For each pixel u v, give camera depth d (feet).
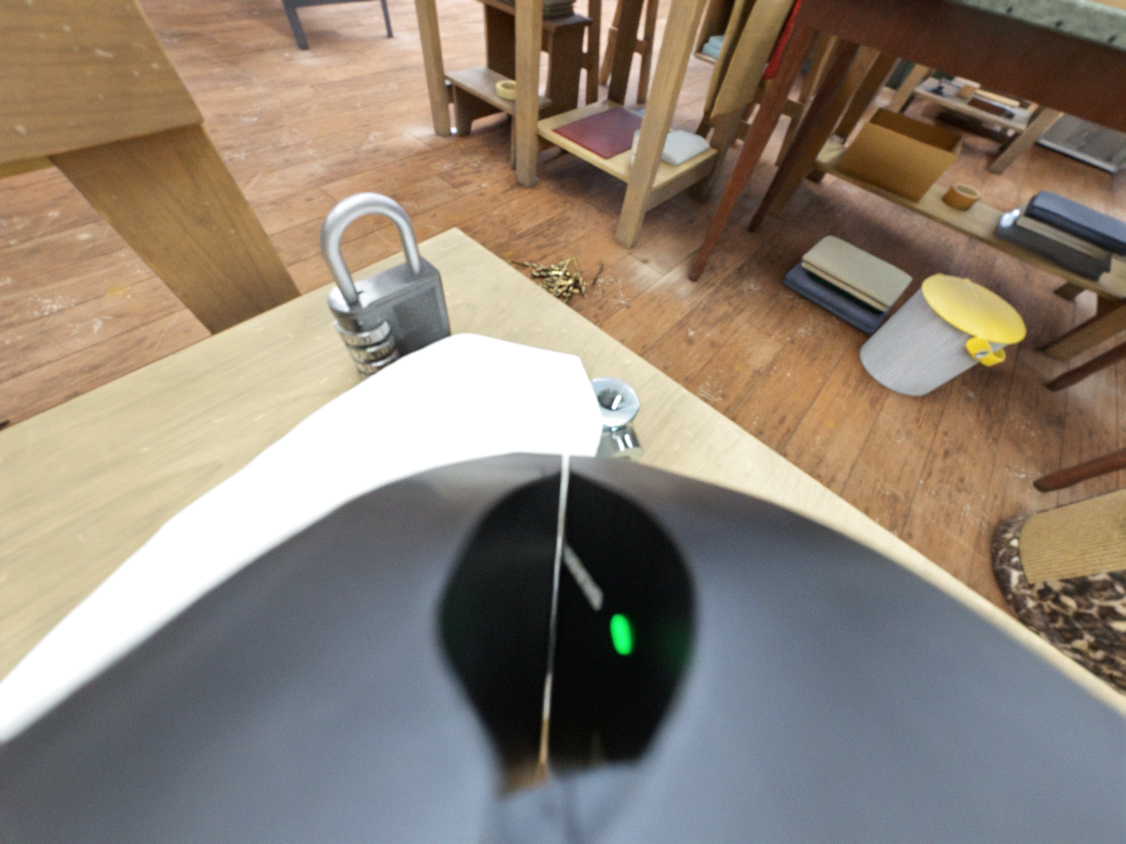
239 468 0.711
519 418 0.563
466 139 5.763
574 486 0.220
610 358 0.964
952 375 3.638
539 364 0.771
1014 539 2.932
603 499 0.190
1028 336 4.679
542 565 0.215
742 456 0.851
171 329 3.309
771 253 5.027
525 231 4.671
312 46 7.017
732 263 4.800
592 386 0.700
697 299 4.339
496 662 0.176
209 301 0.905
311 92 6.022
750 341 4.061
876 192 4.797
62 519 0.633
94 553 0.612
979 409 3.902
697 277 4.438
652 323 4.040
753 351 3.984
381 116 5.856
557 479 0.214
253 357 0.846
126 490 0.669
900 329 3.659
